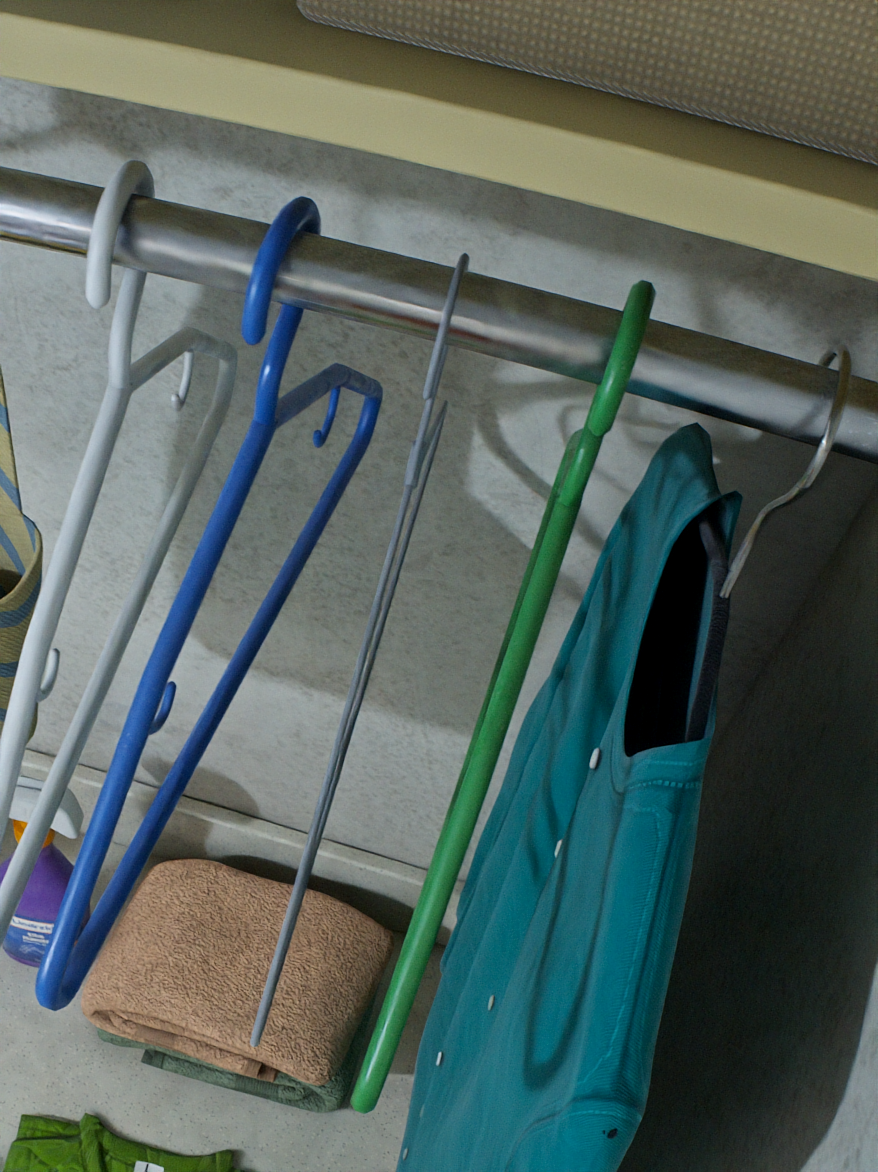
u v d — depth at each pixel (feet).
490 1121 1.965
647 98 1.096
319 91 1.111
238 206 2.274
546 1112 1.611
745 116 1.075
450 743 3.316
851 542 2.345
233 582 3.094
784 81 1.039
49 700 3.735
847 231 1.056
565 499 1.521
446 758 3.370
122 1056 3.779
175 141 2.205
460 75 1.113
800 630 2.534
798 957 1.990
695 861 2.861
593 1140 1.462
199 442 2.259
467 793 1.489
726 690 2.845
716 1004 2.362
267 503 2.852
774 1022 2.010
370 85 1.097
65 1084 3.728
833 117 1.048
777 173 1.056
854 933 1.784
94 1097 3.711
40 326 2.642
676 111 1.102
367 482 2.710
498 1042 2.030
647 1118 2.596
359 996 3.592
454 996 3.211
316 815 1.576
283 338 1.508
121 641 2.005
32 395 2.806
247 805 3.845
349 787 3.611
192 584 1.552
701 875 2.768
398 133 1.120
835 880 1.925
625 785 1.628
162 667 1.539
